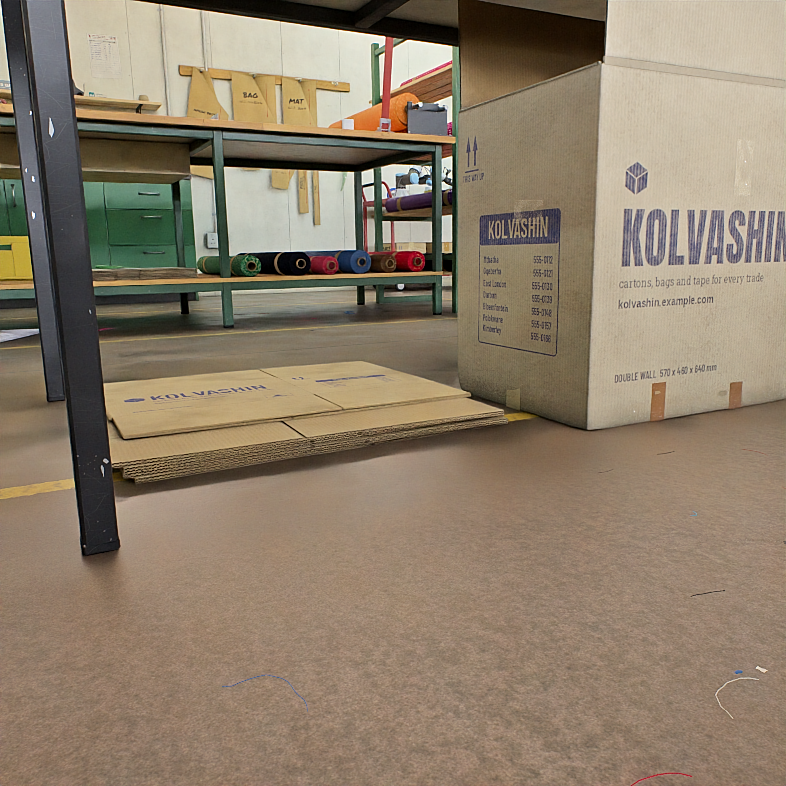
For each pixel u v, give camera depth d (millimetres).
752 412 1430
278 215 6016
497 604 670
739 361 1451
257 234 5959
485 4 1567
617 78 1190
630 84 1205
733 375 1450
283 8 1696
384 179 6421
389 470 1087
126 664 581
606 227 1235
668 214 1294
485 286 1544
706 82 1280
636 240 1271
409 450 1195
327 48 5974
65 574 748
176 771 460
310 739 488
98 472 782
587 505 925
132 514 918
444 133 3581
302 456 1169
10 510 940
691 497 949
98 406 771
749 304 1435
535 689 539
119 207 4871
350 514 906
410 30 1858
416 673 562
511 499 951
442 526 862
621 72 1192
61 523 891
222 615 657
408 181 5868
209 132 3059
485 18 1571
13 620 655
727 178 1344
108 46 5206
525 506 925
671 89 1247
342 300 5038
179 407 1347
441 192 3644
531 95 1340
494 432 1304
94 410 769
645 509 908
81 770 462
